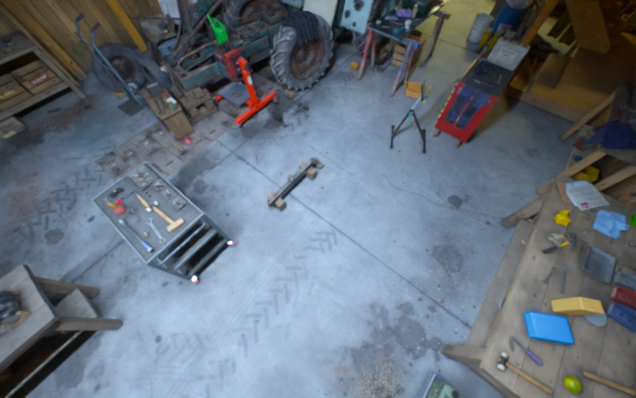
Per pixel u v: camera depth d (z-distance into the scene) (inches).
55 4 146.86
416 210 119.02
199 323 95.68
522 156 134.71
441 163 132.82
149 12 178.25
